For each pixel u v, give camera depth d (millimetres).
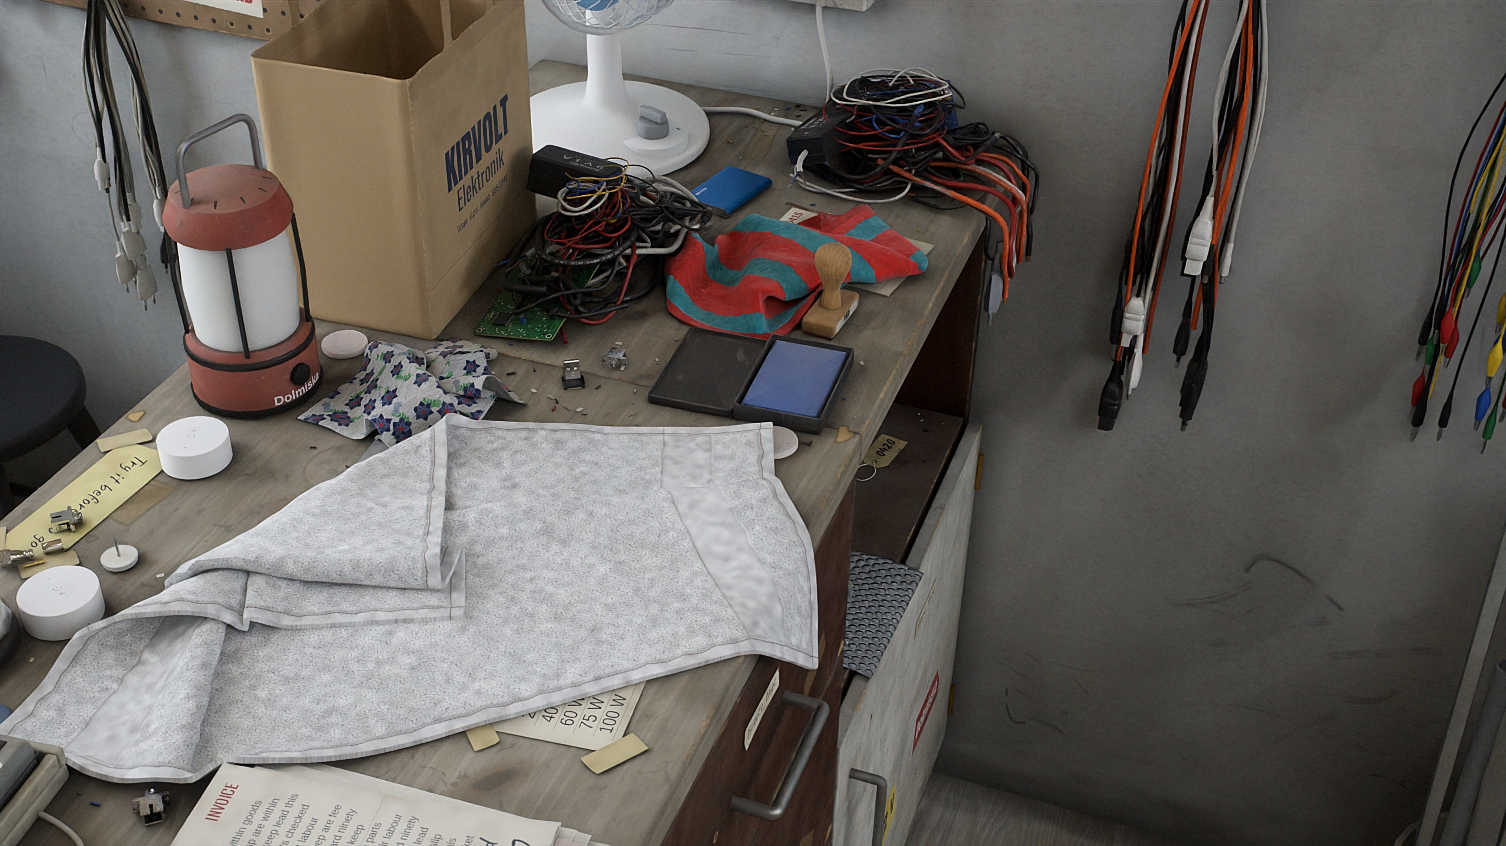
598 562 1202
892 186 1654
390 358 1365
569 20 1593
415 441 1286
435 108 1363
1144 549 2016
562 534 1215
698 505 1239
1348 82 1640
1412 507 1864
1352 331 1777
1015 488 2033
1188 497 1956
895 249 1552
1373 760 2069
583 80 1883
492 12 1434
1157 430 1922
